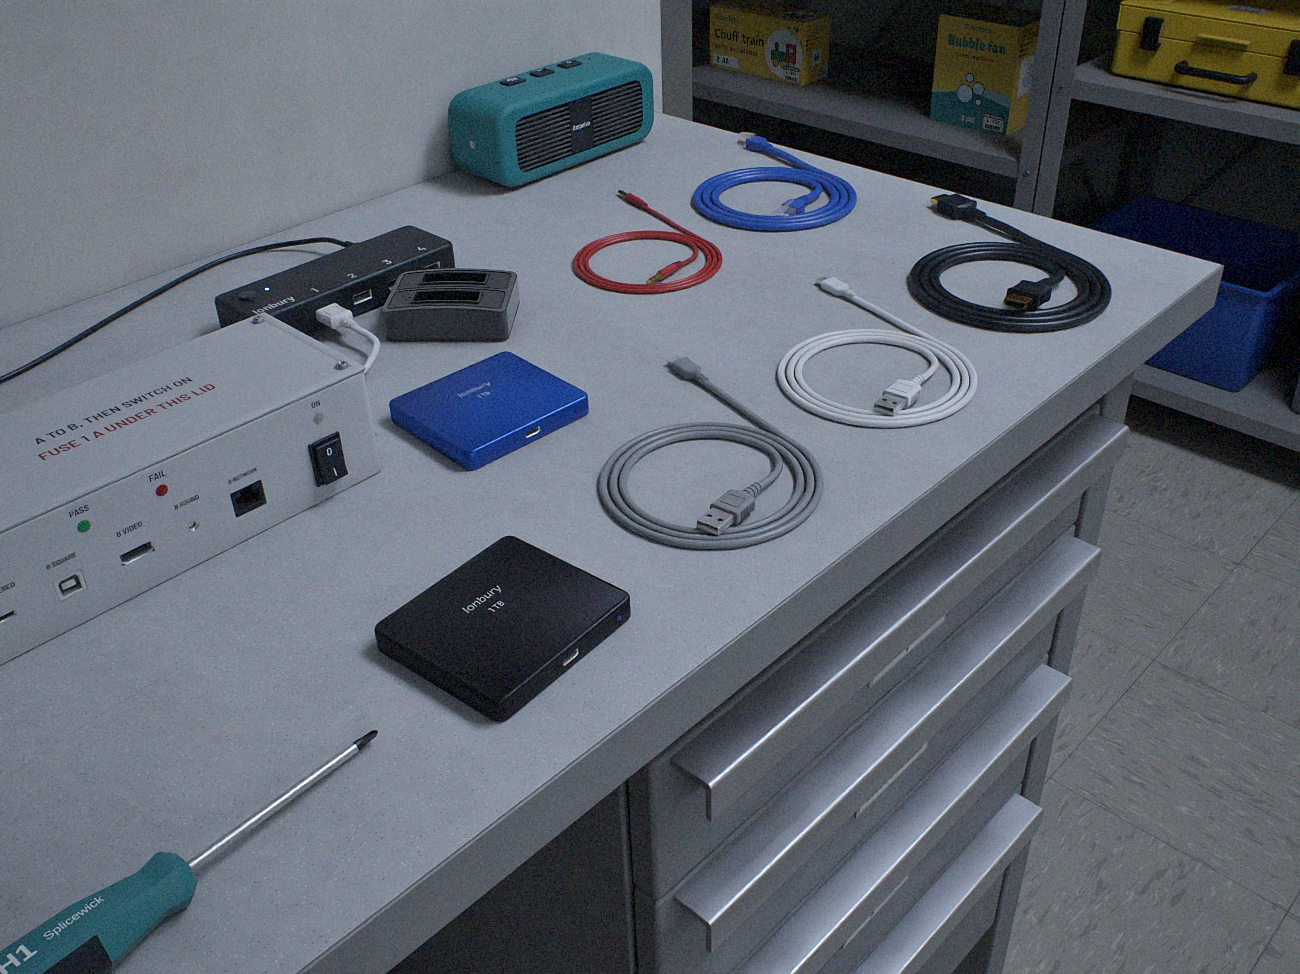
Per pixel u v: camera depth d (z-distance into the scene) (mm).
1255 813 1557
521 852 452
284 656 509
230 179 845
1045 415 669
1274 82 1908
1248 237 2317
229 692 492
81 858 426
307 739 470
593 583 525
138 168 795
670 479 610
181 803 445
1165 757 1639
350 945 399
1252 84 1931
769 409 663
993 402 663
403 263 779
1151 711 1709
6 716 484
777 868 648
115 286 814
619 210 903
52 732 476
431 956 906
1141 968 1381
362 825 435
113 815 441
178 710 485
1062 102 2102
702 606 529
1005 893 1113
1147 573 1960
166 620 530
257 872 419
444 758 460
